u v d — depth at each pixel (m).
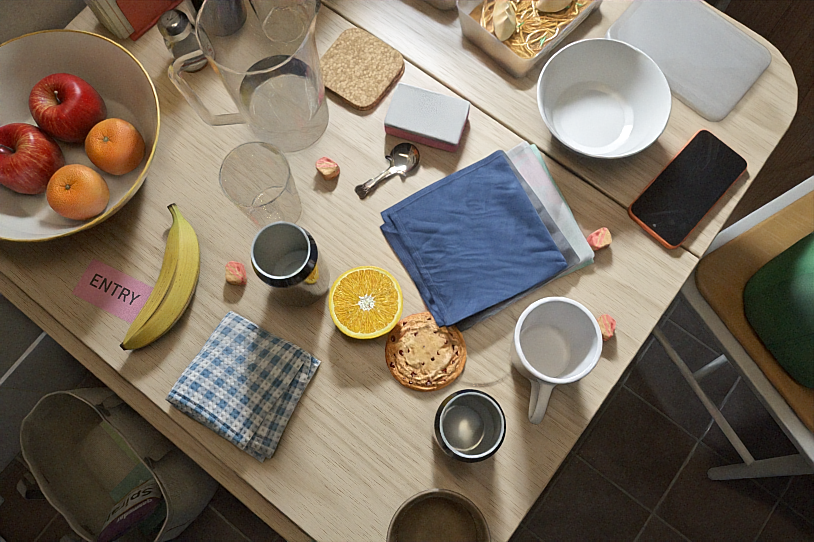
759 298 0.946
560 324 0.684
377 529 0.658
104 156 0.708
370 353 0.704
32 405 1.333
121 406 1.220
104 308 0.718
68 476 1.299
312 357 0.699
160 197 0.752
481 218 0.724
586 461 1.393
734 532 1.353
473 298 0.699
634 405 1.421
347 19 0.813
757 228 1.032
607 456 1.394
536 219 0.714
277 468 0.674
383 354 0.704
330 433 0.683
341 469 0.674
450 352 0.692
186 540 1.359
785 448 1.395
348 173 0.757
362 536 0.657
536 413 0.616
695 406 1.419
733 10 1.672
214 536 1.360
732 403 1.420
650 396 1.426
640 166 0.757
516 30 0.782
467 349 0.704
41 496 1.182
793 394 0.965
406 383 0.689
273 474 0.673
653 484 1.379
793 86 0.783
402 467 0.674
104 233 0.741
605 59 0.750
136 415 1.235
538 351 0.696
